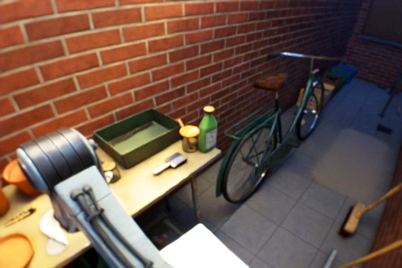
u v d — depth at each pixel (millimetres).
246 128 1341
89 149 229
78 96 831
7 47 582
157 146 915
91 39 763
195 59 1206
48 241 592
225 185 1357
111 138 990
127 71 938
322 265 1288
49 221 645
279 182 1871
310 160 2106
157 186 787
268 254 1360
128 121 1016
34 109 730
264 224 1542
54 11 630
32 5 575
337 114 2853
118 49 859
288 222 1555
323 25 2462
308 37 2277
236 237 1459
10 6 531
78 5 672
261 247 1400
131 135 1019
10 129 696
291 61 2230
